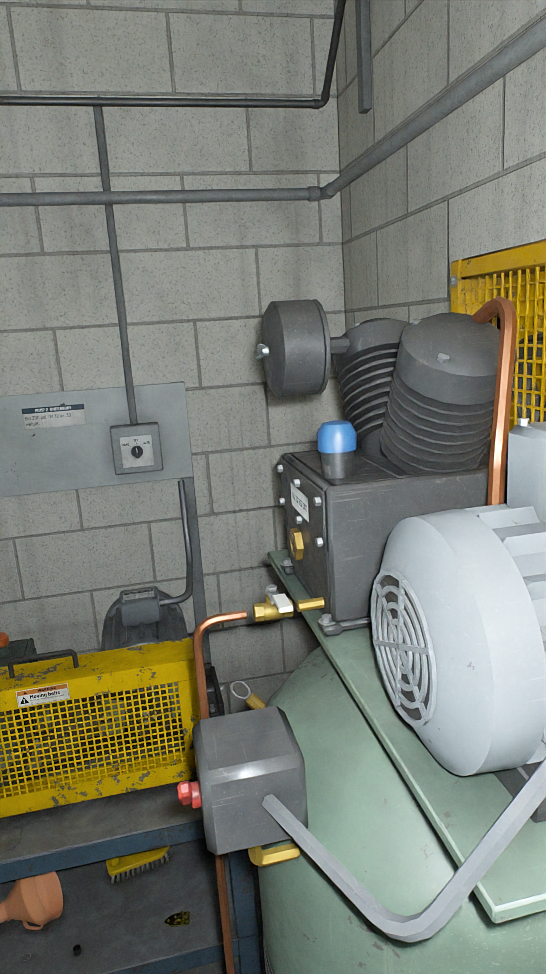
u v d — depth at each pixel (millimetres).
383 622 498
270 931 715
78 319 1849
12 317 1809
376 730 556
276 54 1811
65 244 1798
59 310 1833
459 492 715
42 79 1699
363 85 1627
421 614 426
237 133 1834
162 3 1721
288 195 1831
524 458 475
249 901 1533
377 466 772
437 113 1163
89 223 1800
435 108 1161
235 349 1968
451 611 409
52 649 2049
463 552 418
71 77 1712
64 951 1543
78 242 1805
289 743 559
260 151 1858
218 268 1904
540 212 1038
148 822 1448
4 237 1761
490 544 423
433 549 435
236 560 2121
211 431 2008
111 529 2006
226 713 2239
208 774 530
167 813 1472
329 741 654
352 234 1888
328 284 1987
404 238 1546
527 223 1075
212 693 1949
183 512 1967
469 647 397
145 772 1516
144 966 1507
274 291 1955
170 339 1918
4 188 1735
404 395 687
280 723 588
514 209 1105
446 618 411
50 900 1675
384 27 1524
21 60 1679
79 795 1491
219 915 1613
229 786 530
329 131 1889
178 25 1741
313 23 1815
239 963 1601
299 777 545
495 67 973
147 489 2003
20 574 1973
